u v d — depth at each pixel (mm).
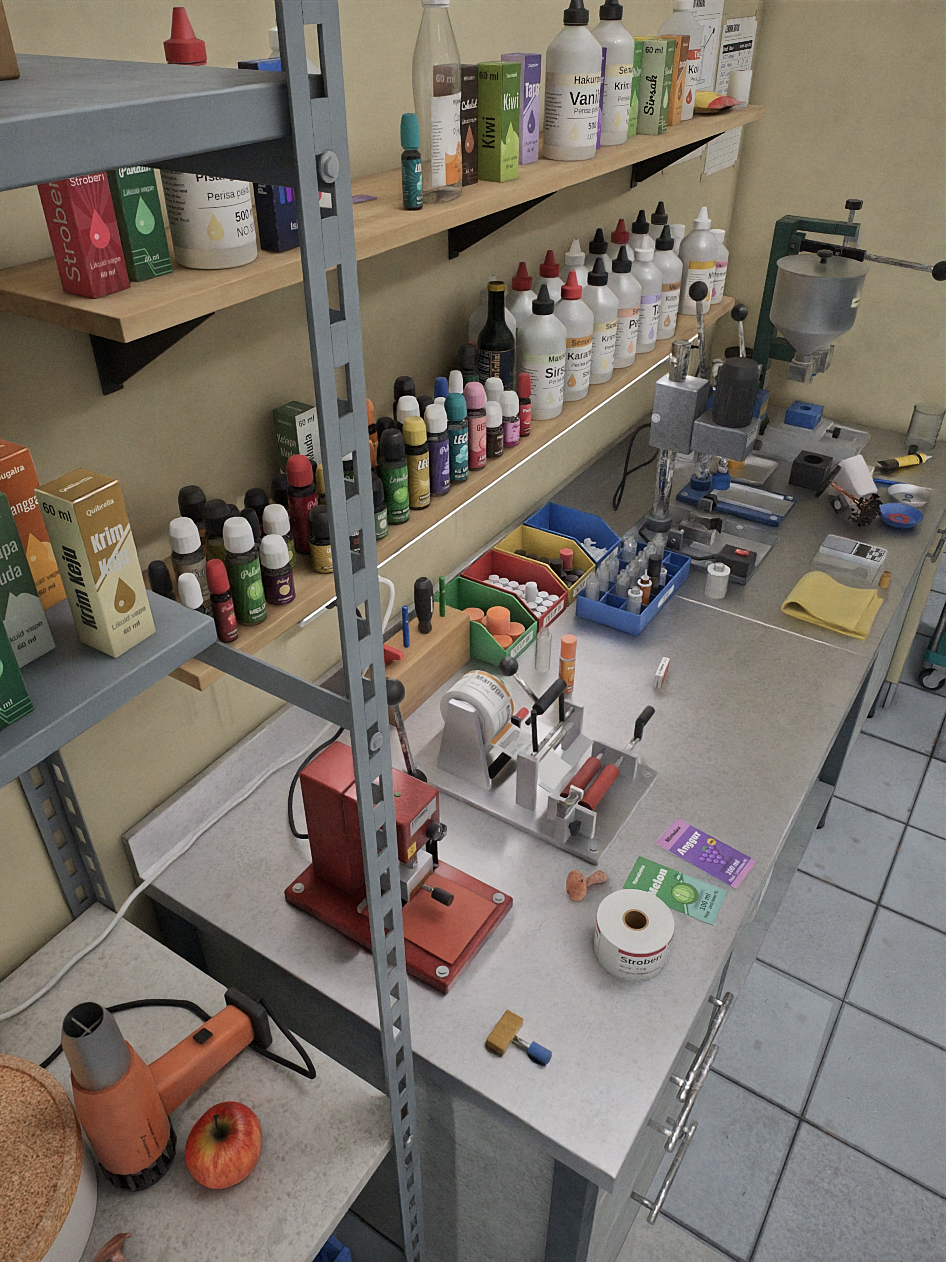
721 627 1672
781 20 2081
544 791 1330
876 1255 1616
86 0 816
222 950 1290
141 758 1175
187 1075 914
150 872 1226
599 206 1735
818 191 2208
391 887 742
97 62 477
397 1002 828
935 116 2013
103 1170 886
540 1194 1116
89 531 608
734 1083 1863
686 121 1569
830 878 2278
